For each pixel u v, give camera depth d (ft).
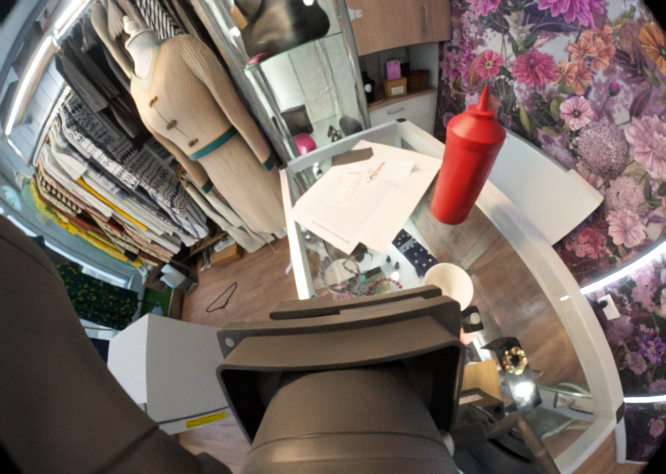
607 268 1.149
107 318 2.962
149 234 3.264
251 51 1.531
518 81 1.640
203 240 5.451
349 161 1.635
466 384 0.550
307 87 2.557
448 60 2.616
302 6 0.981
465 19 1.646
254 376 0.208
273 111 2.702
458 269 0.707
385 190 1.311
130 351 1.391
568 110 1.139
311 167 3.876
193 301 5.120
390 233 1.117
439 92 3.426
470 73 2.379
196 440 2.617
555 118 1.399
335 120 3.186
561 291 0.598
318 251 4.305
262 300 4.420
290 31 1.135
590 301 1.492
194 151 1.720
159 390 1.200
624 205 0.753
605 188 1.009
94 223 2.449
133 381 1.151
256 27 1.220
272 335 0.207
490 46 1.658
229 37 1.598
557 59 0.860
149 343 1.430
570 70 0.787
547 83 1.221
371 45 2.219
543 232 2.232
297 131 2.766
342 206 1.353
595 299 1.384
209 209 3.675
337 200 1.403
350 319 0.208
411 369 0.199
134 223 2.870
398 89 3.391
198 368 1.852
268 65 2.102
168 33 1.088
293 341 0.191
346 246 1.163
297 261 1.214
